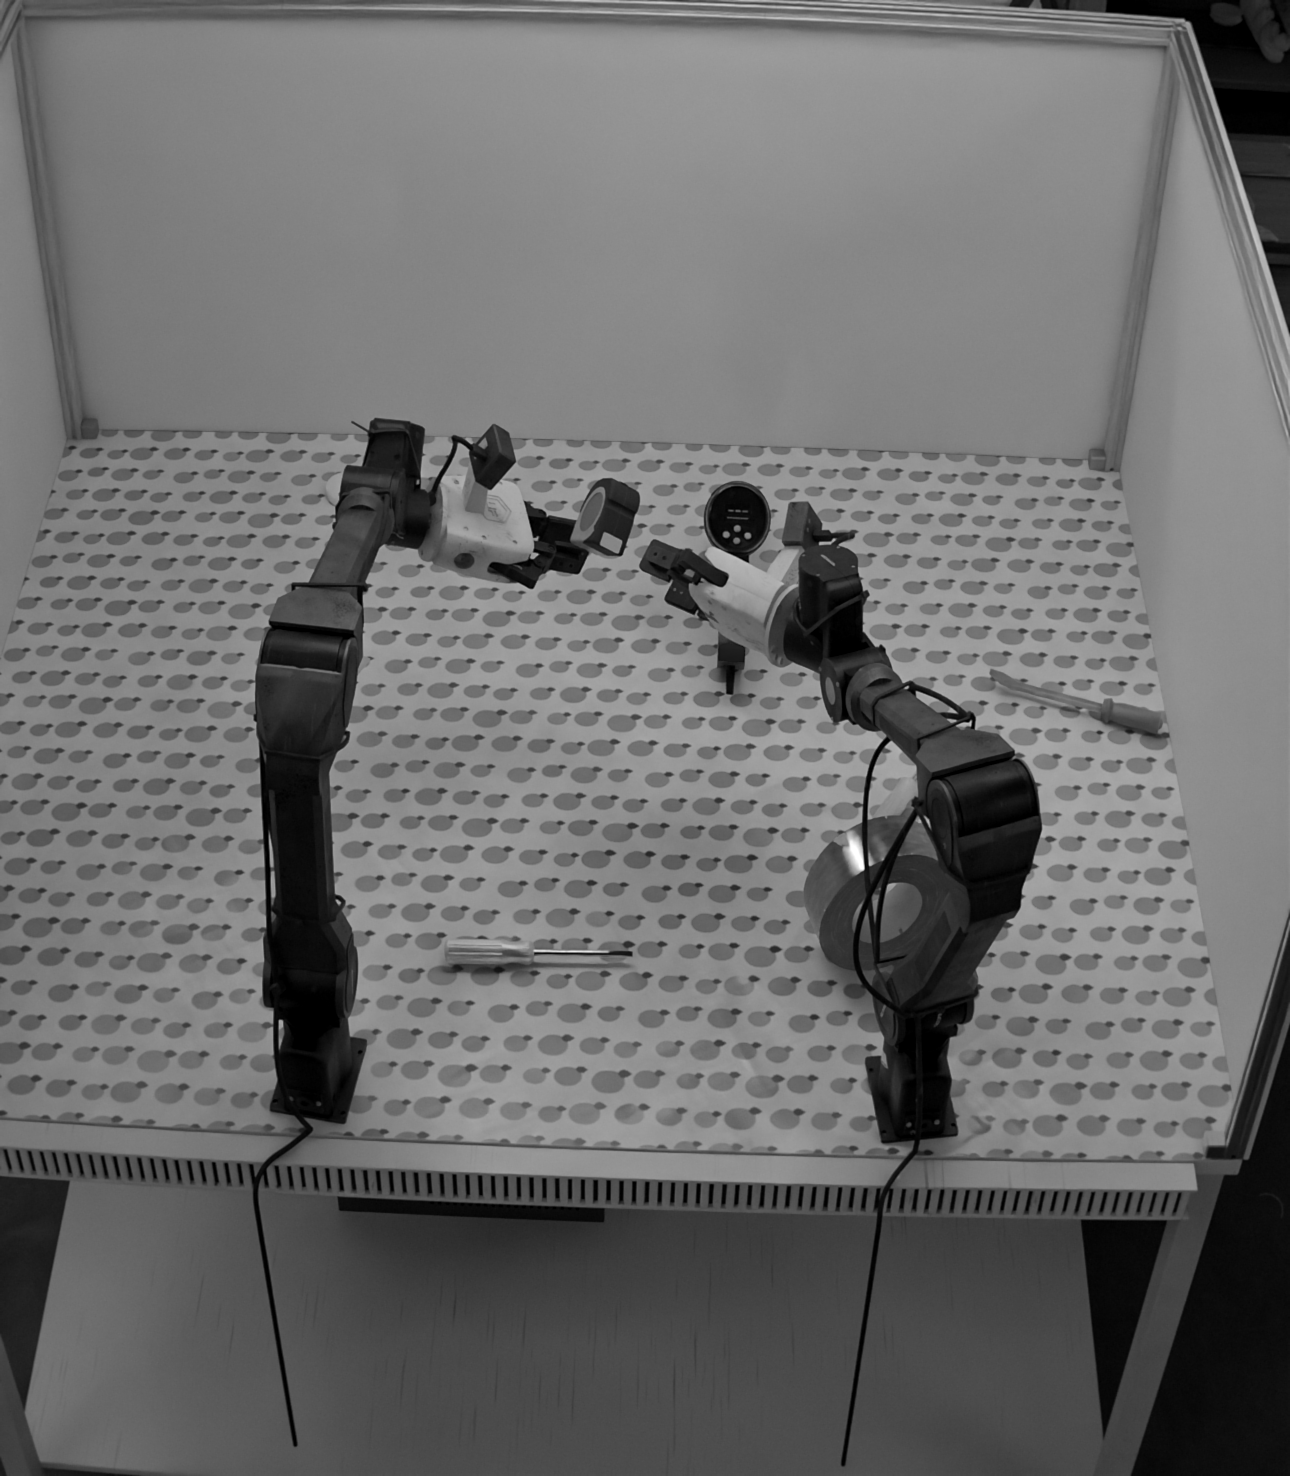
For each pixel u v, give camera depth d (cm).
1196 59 248.3
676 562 230.2
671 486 288.1
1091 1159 220.6
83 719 259.3
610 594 274.4
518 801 251.6
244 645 267.8
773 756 256.7
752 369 286.5
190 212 274.5
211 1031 229.7
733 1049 229.3
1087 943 238.9
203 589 274.3
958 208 271.1
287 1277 290.4
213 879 243.4
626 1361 283.1
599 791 252.8
